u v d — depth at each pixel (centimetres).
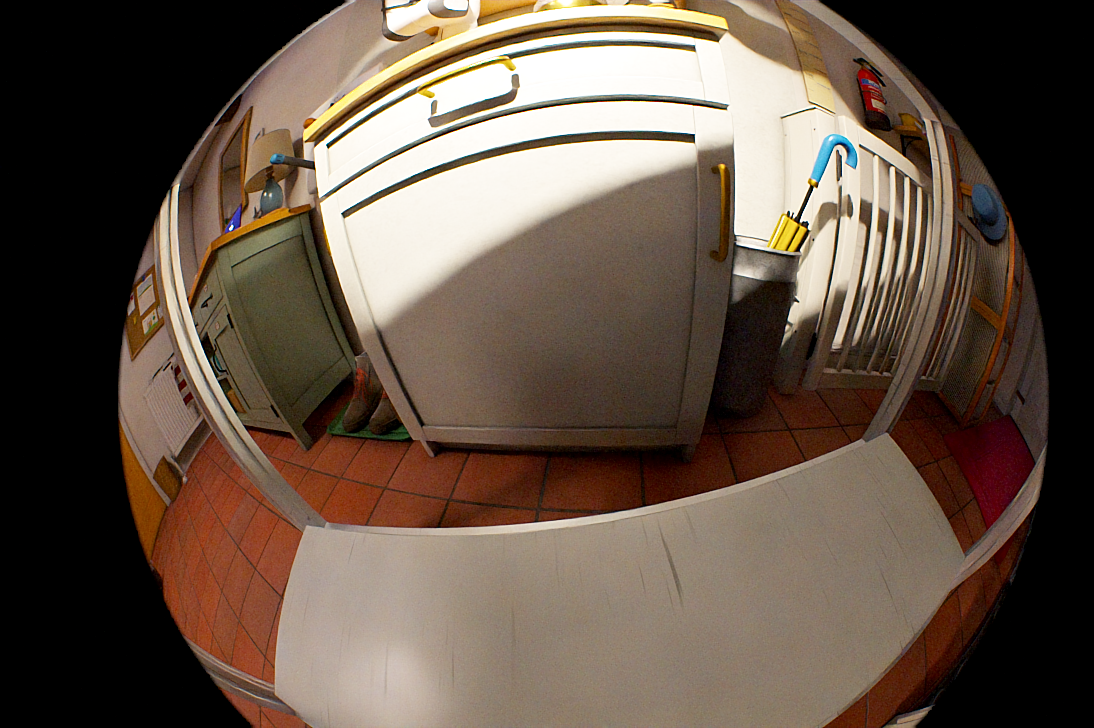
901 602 9.2
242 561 29.8
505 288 36.6
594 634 15.8
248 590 24.1
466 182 27.2
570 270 34.6
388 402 73.4
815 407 65.8
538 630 16.2
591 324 39.2
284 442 72.2
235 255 29.1
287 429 62.4
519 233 31.7
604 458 61.1
